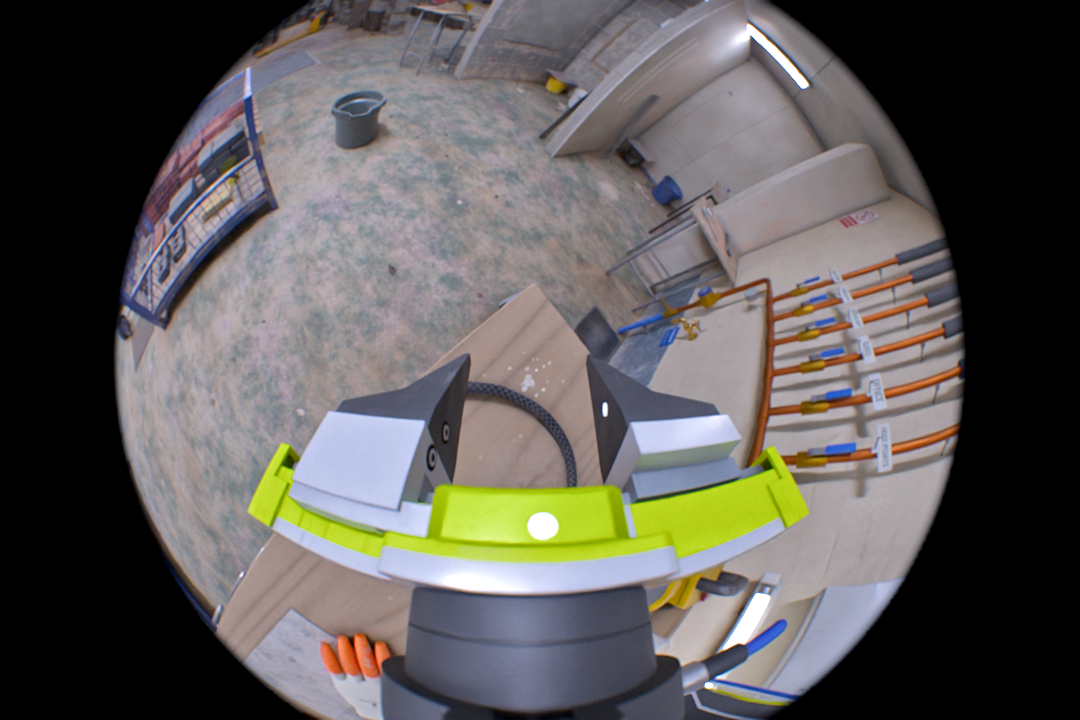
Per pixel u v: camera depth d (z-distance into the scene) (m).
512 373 0.264
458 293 1.175
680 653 0.205
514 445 0.251
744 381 0.664
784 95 0.731
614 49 1.376
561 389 0.289
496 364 0.257
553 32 1.133
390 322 1.002
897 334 0.197
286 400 0.720
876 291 0.272
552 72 1.777
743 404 0.606
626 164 2.291
